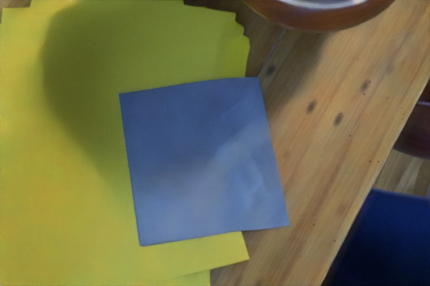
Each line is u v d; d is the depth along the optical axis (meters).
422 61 0.979
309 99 0.960
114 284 0.863
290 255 0.885
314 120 0.949
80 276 0.866
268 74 0.973
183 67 0.966
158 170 0.913
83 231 0.885
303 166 0.926
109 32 0.983
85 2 1.000
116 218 0.891
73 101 0.947
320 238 0.893
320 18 0.889
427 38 0.992
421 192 1.726
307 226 0.898
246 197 0.905
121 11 0.995
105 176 0.911
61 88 0.953
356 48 0.987
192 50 0.976
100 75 0.961
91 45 0.976
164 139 0.928
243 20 1.003
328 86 0.966
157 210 0.894
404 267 1.048
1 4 1.012
